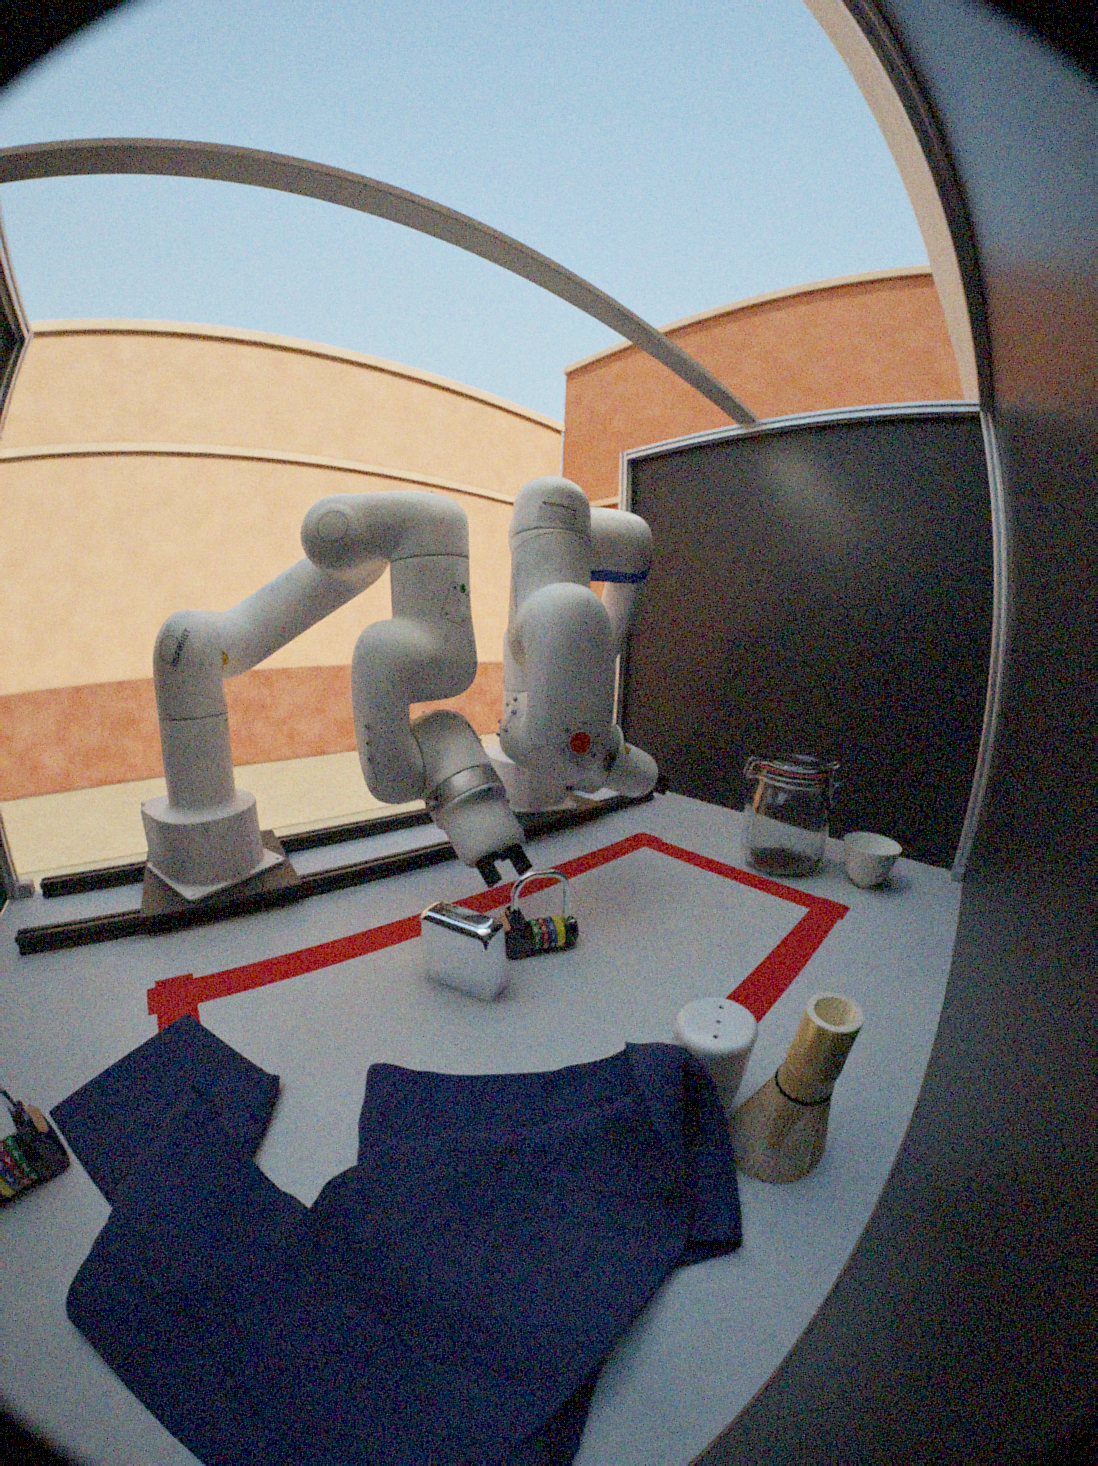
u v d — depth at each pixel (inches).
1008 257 3.36
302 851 22.54
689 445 29.95
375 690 15.33
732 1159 7.07
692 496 31.20
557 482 16.07
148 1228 3.57
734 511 29.04
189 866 15.13
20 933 9.69
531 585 16.46
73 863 68.72
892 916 17.51
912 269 86.43
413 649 15.67
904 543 21.28
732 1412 2.12
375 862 20.51
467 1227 5.87
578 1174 7.41
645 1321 4.23
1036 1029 3.35
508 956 15.47
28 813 85.97
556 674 14.93
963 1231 2.06
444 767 17.09
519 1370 2.95
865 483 22.14
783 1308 3.99
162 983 11.17
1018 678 12.48
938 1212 2.94
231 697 148.73
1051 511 6.38
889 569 22.28
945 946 14.68
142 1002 10.08
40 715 97.74
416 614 16.13
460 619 16.86
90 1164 4.45
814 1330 3.16
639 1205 6.61
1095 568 3.92
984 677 19.11
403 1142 7.65
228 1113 7.30
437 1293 4.23
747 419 25.70
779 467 25.97
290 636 20.17
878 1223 4.77
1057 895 4.39
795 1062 7.27
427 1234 5.43
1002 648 17.62
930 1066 8.92
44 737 99.73
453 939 13.34
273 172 5.86
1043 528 7.49
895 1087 8.82
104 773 117.79
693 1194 6.55
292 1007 11.83
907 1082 8.86
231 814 16.25
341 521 14.67
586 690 15.25
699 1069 8.09
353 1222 5.24
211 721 15.76
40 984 8.73
